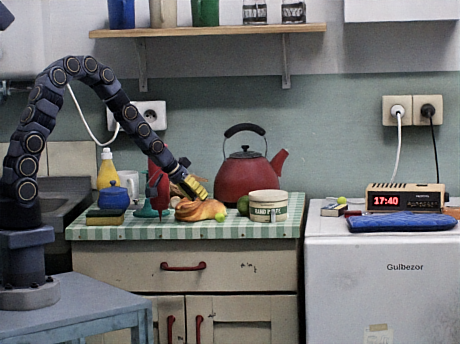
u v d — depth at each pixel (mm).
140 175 3560
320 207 3373
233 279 3089
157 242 3091
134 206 3331
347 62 3447
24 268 2759
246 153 3311
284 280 3076
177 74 3499
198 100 3506
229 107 3501
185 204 3150
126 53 3503
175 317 3120
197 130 3521
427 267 2954
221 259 3083
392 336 2987
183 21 3472
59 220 3209
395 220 3029
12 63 3383
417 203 3238
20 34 3367
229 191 3275
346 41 3437
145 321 2799
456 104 3438
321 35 3441
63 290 2914
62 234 3217
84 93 3534
